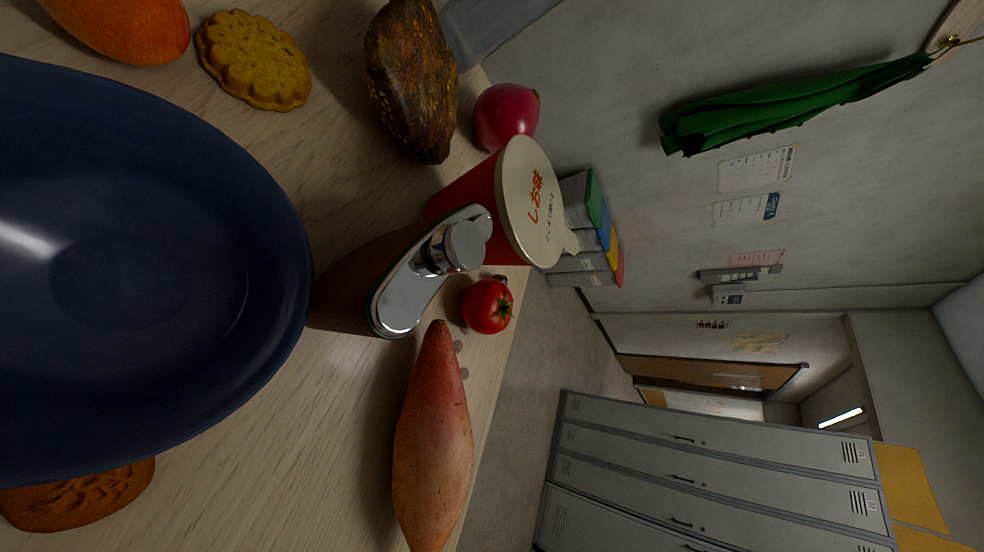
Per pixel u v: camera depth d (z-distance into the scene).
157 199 0.096
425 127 0.195
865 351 1.504
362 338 0.186
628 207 1.586
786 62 0.791
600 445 1.822
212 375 0.095
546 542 1.685
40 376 0.070
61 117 0.064
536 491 1.813
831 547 0.974
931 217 0.982
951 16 0.569
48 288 0.078
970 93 0.665
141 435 0.071
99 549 0.086
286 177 0.153
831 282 1.526
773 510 1.165
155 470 0.103
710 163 1.199
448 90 0.221
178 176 0.094
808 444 1.208
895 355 1.396
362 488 0.177
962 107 0.692
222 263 0.114
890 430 1.267
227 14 0.120
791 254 1.466
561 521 1.705
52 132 0.065
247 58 0.127
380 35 0.142
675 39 0.860
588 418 1.966
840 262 1.379
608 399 1.954
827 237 1.285
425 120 0.194
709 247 1.646
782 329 2.135
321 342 0.164
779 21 0.713
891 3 0.588
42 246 0.076
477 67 0.315
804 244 1.376
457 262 0.104
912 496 0.940
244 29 0.125
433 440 0.167
